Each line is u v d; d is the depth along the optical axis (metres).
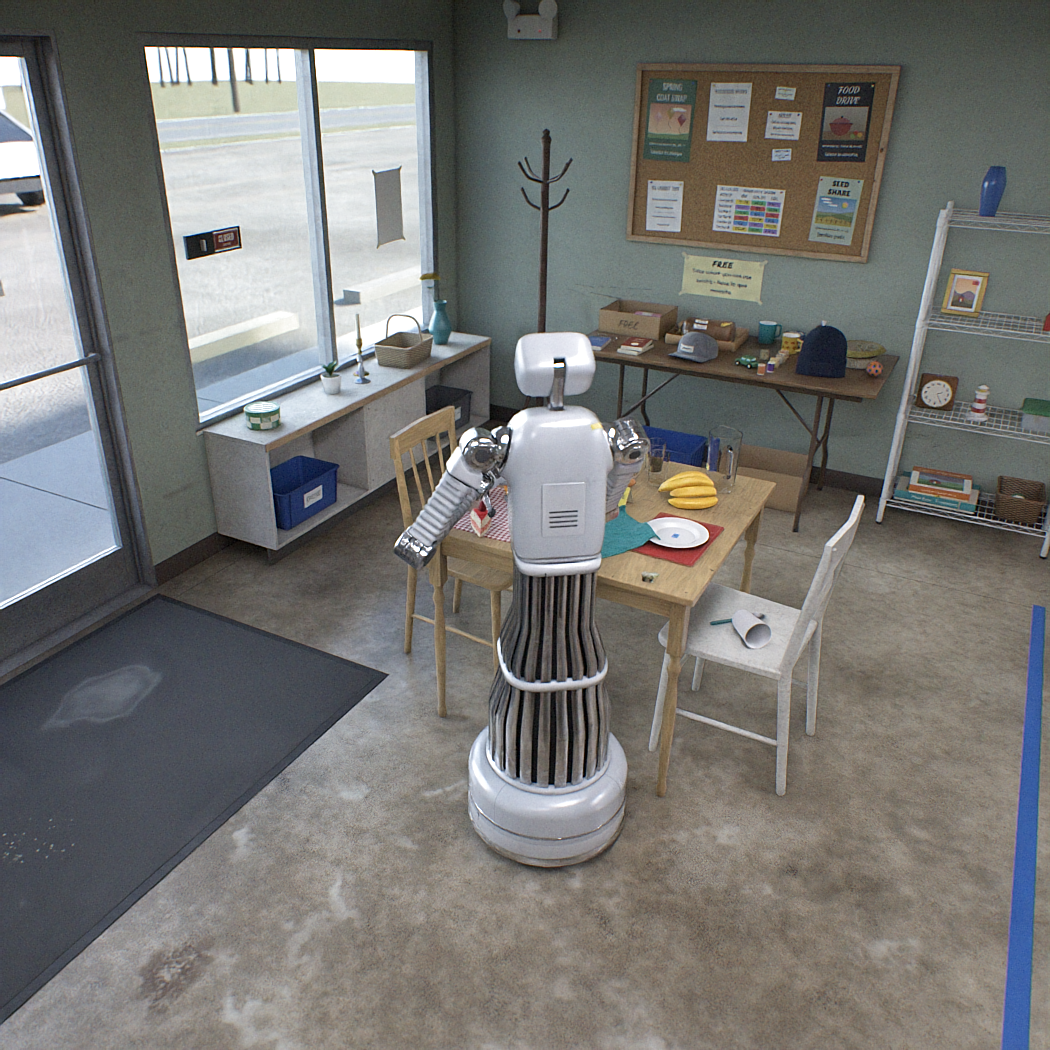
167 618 3.807
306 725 3.205
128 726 3.196
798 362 4.298
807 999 2.291
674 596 2.553
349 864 2.663
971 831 2.790
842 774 3.008
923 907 2.540
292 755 3.070
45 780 2.958
